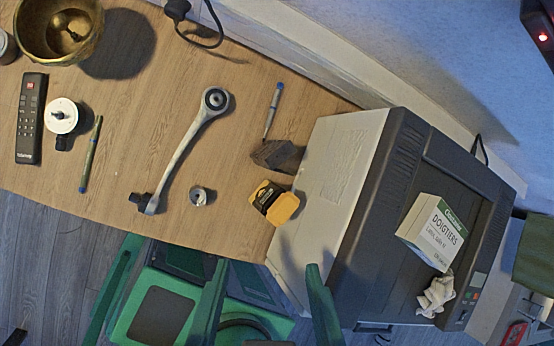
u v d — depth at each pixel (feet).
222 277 0.805
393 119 1.128
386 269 1.322
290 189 1.878
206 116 1.540
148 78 1.463
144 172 1.530
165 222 1.611
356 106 1.976
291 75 1.766
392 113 1.145
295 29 1.233
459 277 1.523
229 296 1.976
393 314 1.400
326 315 0.681
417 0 0.866
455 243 1.304
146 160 1.525
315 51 1.283
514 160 1.888
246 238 1.814
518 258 2.486
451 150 1.241
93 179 1.429
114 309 3.318
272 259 1.735
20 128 1.186
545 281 2.134
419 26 1.003
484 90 1.222
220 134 1.659
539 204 2.710
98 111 1.390
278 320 2.072
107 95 1.395
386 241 1.162
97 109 1.386
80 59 1.023
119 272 2.706
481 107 1.397
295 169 1.871
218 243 1.750
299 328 5.264
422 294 1.466
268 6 1.171
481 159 1.877
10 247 3.226
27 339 3.411
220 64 1.596
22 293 3.346
